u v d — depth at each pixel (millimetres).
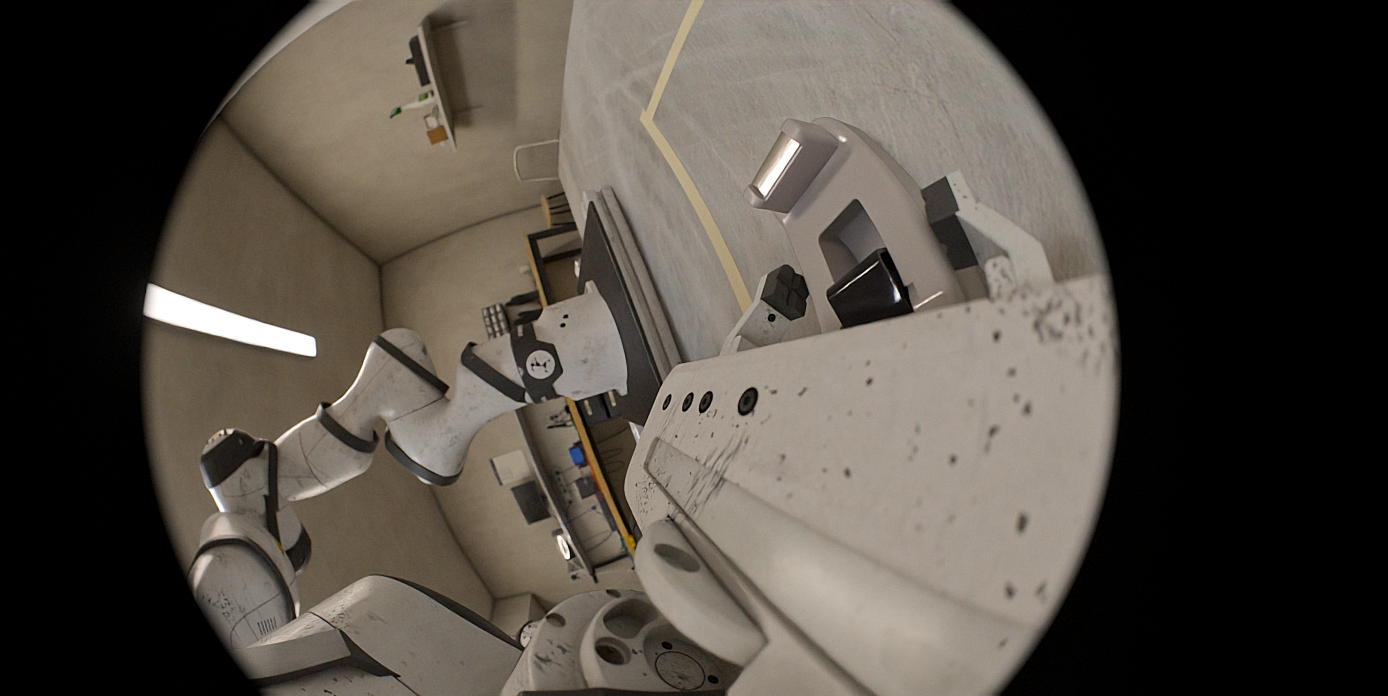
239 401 317
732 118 115
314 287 928
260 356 477
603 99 231
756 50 68
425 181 1321
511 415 2083
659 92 152
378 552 924
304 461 179
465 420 333
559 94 1116
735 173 139
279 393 590
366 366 273
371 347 279
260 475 106
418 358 322
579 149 374
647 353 285
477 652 64
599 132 282
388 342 286
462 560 1761
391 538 1100
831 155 63
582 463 1800
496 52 647
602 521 2175
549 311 378
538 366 343
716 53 88
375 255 1678
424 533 1468
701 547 55
